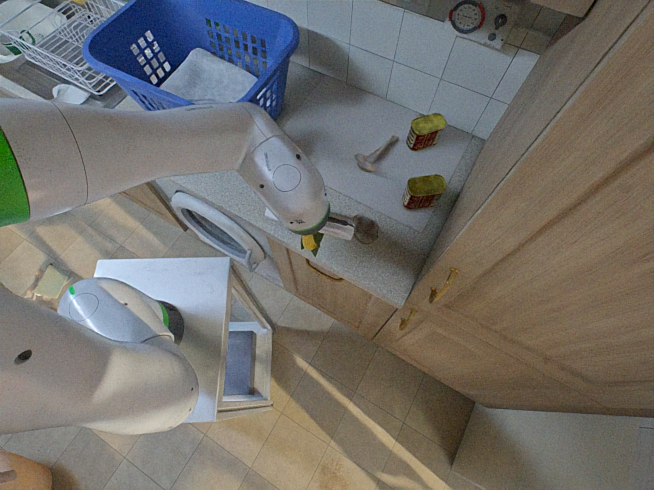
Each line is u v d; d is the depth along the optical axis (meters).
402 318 1.057
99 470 1.502
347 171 1.031
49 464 1.514
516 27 0.779
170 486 1.475
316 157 1.054
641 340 0.532
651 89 0.270
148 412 0.448
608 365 0.644
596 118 0.307
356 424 1.563
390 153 1.057
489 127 1.039
